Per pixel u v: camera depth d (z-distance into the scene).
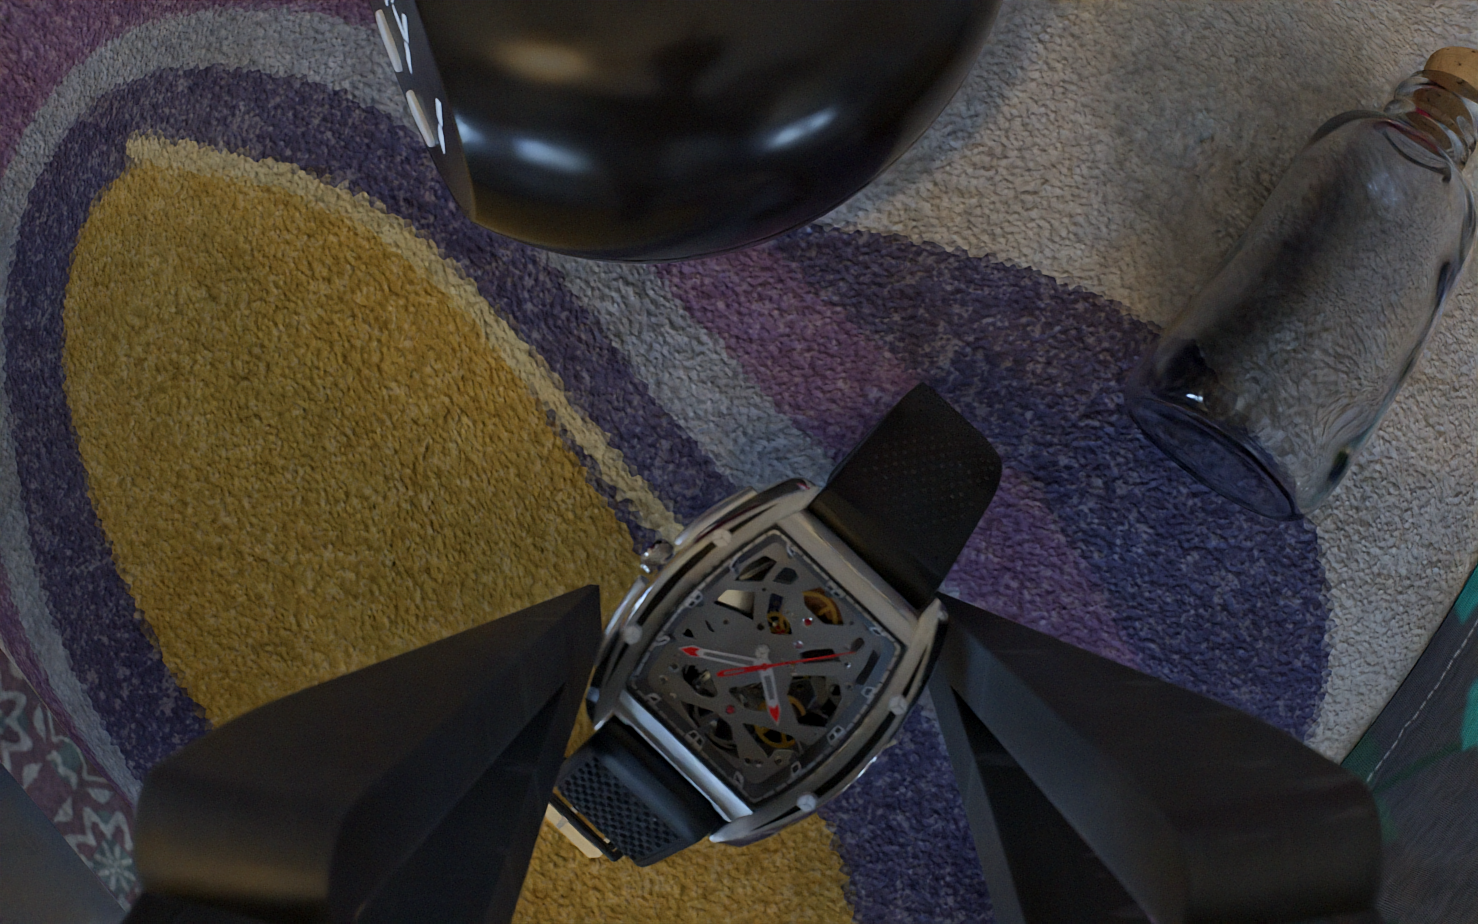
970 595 0.183
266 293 0.191
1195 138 0.182
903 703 0.118
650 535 0.186
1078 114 0.183
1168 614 0.181
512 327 0.188
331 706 0.090
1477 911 0.175
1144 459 0.182
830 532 0.124
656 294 0.187
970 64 0.146
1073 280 0.183
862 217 0.185
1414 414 0.179
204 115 0.192
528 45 0.123
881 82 0.131
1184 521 0.181
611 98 0.125
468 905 0.102
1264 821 0.068
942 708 0.131
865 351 0.185
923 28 0.130
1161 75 0.183
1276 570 0.180
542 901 0.185
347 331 0.190
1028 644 0.113
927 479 0.131
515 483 0.188
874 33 0.127
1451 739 0.176
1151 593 0.182
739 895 0.184
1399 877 0.175
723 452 0.186
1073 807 0.088
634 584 0.123
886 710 0.118
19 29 0.194
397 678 0.098
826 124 0.131
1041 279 0.183
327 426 0.190
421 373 0.189
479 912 0.101
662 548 0.123
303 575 0.189
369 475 0.189
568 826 0.184
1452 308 0.179
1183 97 0.182
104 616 0.185
